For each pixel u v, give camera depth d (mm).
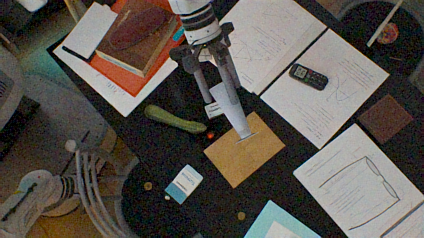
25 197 986
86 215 1765
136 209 1316
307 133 1087
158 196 1327
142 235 1296
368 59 1153
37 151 1592
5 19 1042
